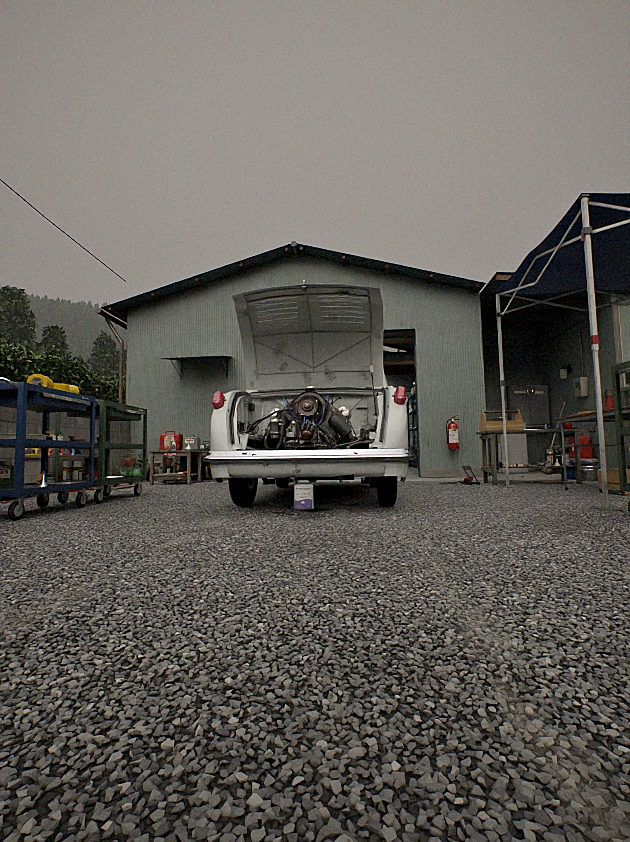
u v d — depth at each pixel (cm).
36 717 63.4
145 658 82.2
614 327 587.9
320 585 125.6
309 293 293.9
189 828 44.6
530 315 741.3
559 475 645.4
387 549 173.8
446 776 51.5
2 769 52.9
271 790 49.1
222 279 702.1
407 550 169.5
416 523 232.9
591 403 647.1
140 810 46.7
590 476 515.7
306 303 304.8
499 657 80.1
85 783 51.2
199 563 153.2
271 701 67.0
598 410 282.0
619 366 238.8
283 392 334.2
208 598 116.9
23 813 46.9
